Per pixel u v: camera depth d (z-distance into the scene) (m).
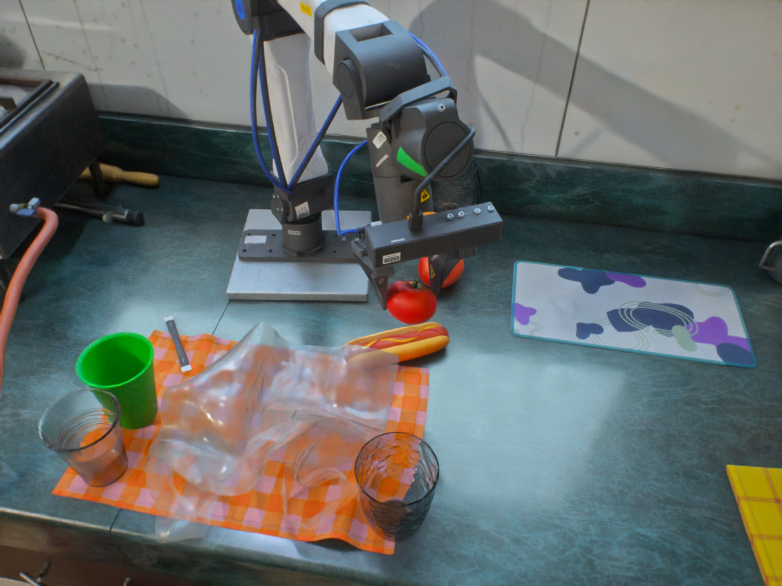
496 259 1.046
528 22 0.934
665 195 1.058
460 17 0.946
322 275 0.986
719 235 1.090
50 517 0.712
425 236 0.577
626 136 1.022
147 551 0.718
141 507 0.719
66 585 0.892
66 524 0.709
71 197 1.158
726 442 0.793
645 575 0.671
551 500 0.733
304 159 0.833
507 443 0.788
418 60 0.613
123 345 0.778
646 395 0.845
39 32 1.083
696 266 1.039
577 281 1.006
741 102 0.956
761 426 0.811
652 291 0.991
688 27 0.901
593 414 0.822
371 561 0.679
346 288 0.965
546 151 1.065
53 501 0.724
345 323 0.935
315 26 0.649
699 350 0.902
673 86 0.958
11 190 0.887
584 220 1.117
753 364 0.884
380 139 0.626
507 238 1.086
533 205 1.115
